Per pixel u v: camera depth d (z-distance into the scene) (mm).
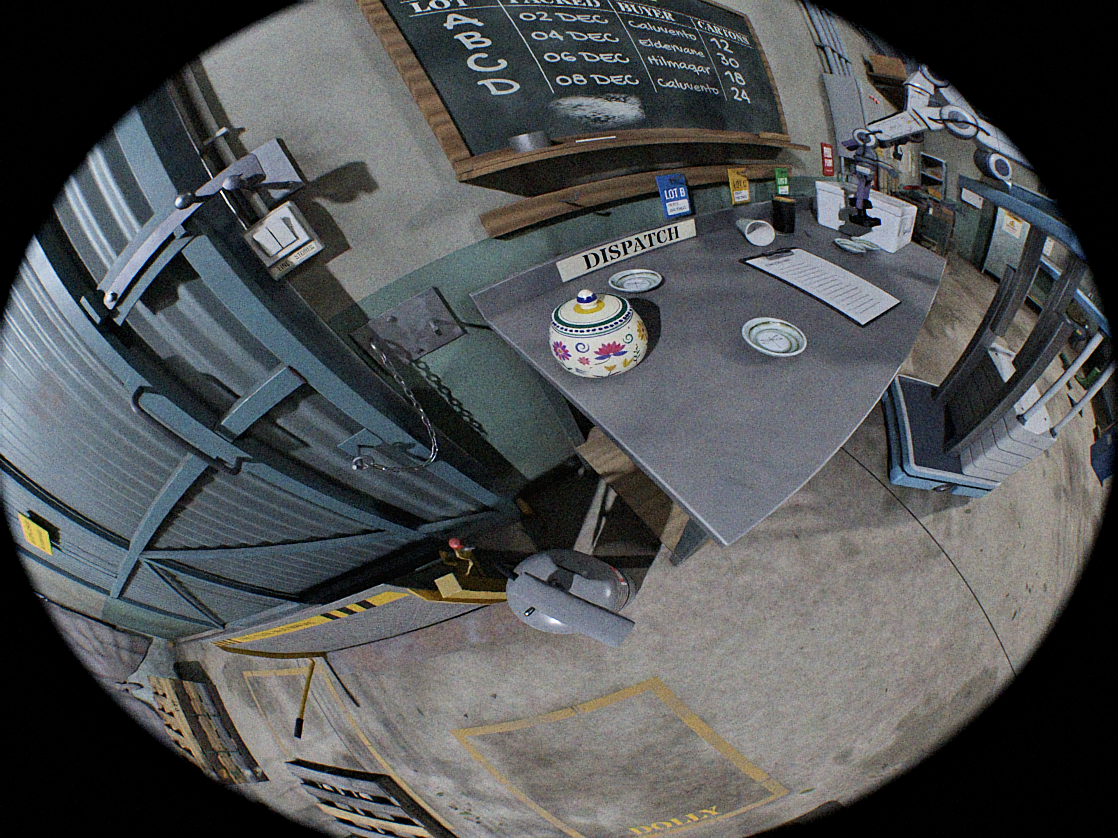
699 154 509
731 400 366
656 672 706
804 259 524
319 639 622
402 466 780
